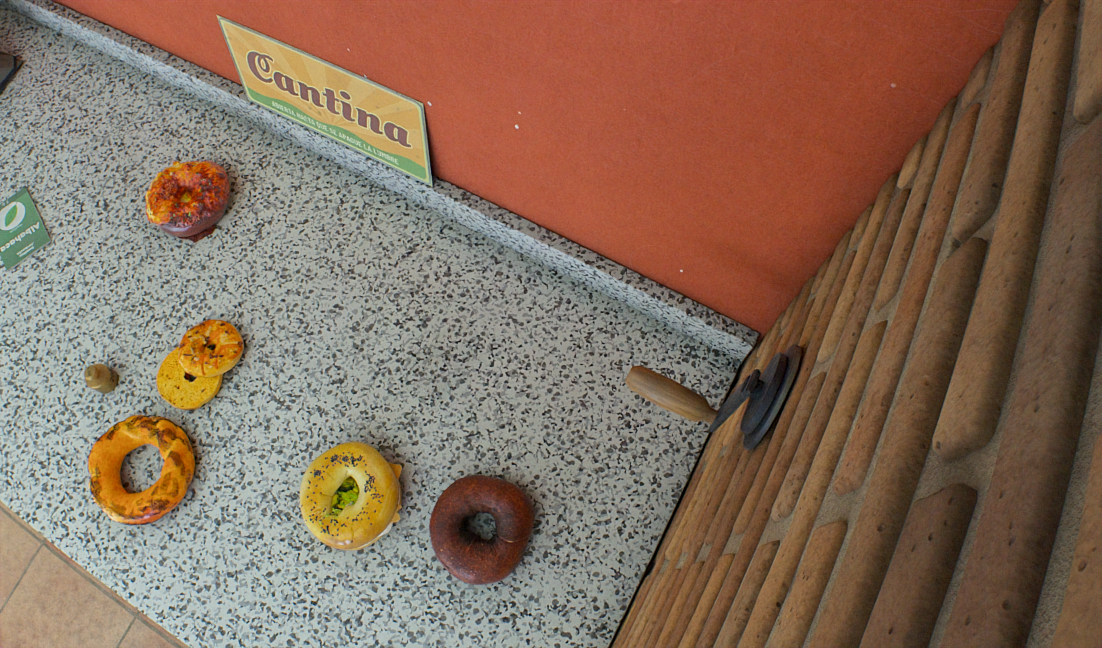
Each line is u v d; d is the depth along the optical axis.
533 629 0.756
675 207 0.702
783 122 0.532
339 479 0.769
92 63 1.040
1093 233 0.182
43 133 0.989
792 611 0.278
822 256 0.648
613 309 0.899
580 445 0.833
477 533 0.793
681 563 0.629
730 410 0.583
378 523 0.751
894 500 0.241
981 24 0.380
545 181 0.783
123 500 0.764
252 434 0.829
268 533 0.787
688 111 0.575
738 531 0.463
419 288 0.904
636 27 0.524
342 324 0.884
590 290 0.908
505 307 0.897
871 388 0.324
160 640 1.558
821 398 0.413
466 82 0.695
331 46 0.757
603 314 0.896
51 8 1.014
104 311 0.883
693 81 0.543
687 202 0.685
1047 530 0.150
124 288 0.896
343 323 0.884
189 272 0.906
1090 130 0.206
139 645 1.551
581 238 0.855
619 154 0.673
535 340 0.881
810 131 0.525
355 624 0.753
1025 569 0.148
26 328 0.872
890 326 0.354
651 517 0.804
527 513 0.769
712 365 0.873
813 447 0.382
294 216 0.940
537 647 0.749
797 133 0.534
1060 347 0.173
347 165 0.958
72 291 0.893
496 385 0.858
